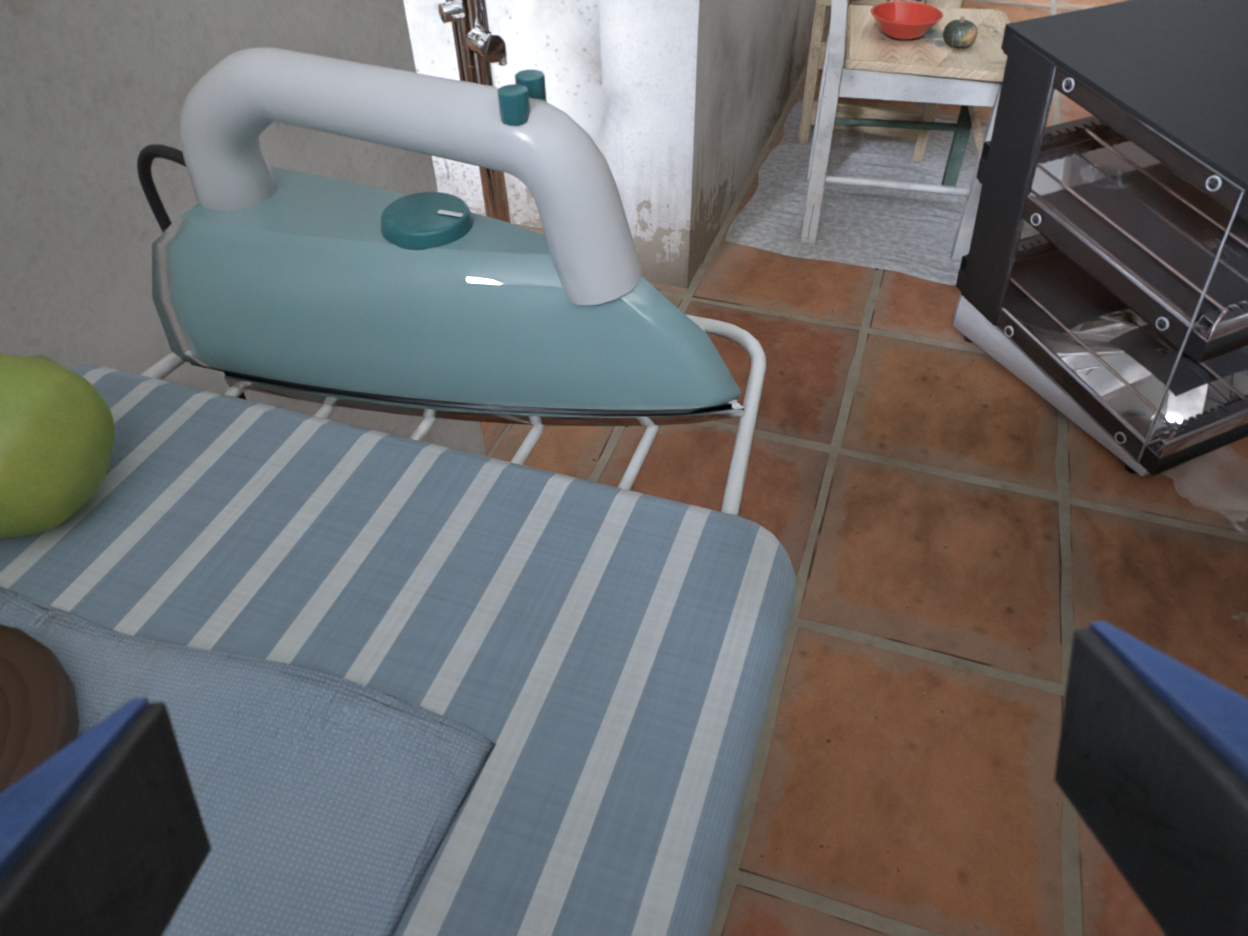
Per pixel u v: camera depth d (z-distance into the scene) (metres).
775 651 0.308
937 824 1.142
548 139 0.333
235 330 0.407
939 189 2.026
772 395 1.770
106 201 0.513
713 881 0.251
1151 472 1.532
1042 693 1.279
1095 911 1.064
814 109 2.521
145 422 0.388
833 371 1.825
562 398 0.400
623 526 0.342
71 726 0.267
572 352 0.386
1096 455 1.639
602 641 0.304
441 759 0.271
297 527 0.343
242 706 0.284
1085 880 1.090
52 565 0.330
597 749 0.275
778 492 1.575
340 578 0.325
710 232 2.160
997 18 2.051
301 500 0.353
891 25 1.897
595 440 1.676
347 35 0.687
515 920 0.239
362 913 0.239
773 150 2.573
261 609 0.315
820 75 2.995
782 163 2.512
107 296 0.529
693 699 0.288
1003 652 1.329
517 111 0.327
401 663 0.298
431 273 0.378
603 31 1.703
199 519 0.346
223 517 0.347
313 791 0.263
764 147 2.596
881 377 1.811
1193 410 1.588
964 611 1.385
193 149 0.387
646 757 0.273
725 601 0.316
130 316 0.548
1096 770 0.098
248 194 0.404
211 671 0.293
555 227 0.353
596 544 0.336
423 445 0.379
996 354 1.800
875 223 2.263
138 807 0.093
